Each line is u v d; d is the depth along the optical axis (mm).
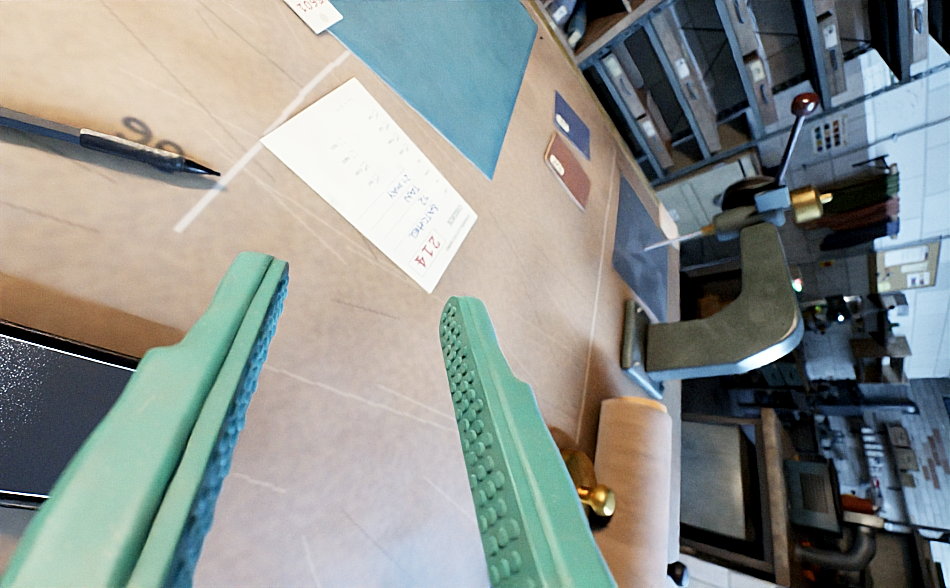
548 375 338
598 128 560
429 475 227
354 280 217
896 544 2102
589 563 51
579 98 529
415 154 270
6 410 103
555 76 484
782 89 1868
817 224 2376
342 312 207
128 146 144
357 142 235
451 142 302
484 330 90
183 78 171
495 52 383
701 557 1526
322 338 196
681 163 2233
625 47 1901
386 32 273
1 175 121
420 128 281
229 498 153
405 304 239
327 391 193
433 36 313
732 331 406
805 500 1215
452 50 329
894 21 1324
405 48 285
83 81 143
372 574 189
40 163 130
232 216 176
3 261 119
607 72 1774
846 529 2317
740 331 399
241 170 183
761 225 448
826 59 1436
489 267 307
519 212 356
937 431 4397
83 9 146
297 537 168
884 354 3276
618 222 539
